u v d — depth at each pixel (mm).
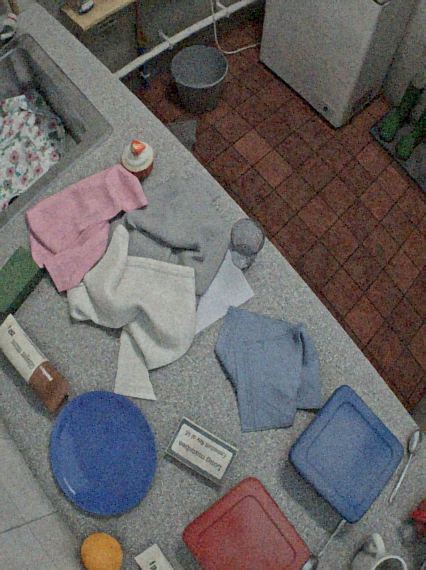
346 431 627
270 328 732
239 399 697
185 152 851
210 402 702
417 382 1601
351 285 1731
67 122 1028
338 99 1780
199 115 1996
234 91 2046
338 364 721
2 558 383
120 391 702
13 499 522
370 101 2054
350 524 633
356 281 1736
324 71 1733
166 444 680
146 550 613
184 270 750
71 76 928
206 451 658
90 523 634
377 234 1807
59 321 742
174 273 754
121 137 864
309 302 755
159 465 669
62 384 677
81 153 848
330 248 1782
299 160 1917
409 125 2009
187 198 790
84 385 708
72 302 721
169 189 808
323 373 716
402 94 1960
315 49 1682
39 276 752
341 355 725
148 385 706
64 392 675
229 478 663
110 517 639
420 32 1583
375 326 1677
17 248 787
